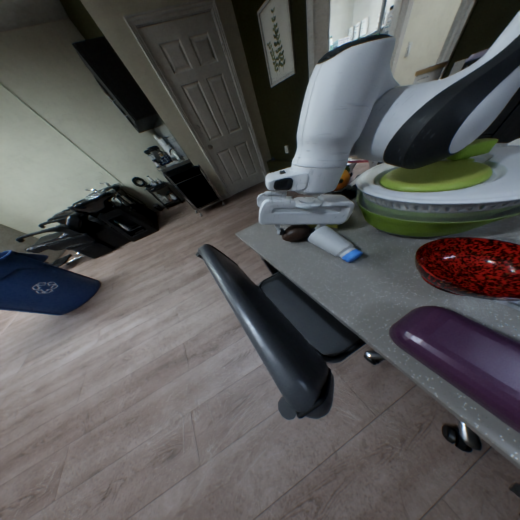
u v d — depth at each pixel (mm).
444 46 880
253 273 1285
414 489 456
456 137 158
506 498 415
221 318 1055
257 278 1232
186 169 2323
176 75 1680
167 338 1055
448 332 161
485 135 736
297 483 516
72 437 785
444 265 247
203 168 2406
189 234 2189
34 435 839
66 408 897
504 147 251
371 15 2764
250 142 2466
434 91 153
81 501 617
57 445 777
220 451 614
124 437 728
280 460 559
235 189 2889
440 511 425
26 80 1927
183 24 1493
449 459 475
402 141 178
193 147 2171
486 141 222
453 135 156
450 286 194
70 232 2036
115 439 732
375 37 136
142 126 2176
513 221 284
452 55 886
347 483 492
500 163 222
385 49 140
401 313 226
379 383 632
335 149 203
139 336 1131
